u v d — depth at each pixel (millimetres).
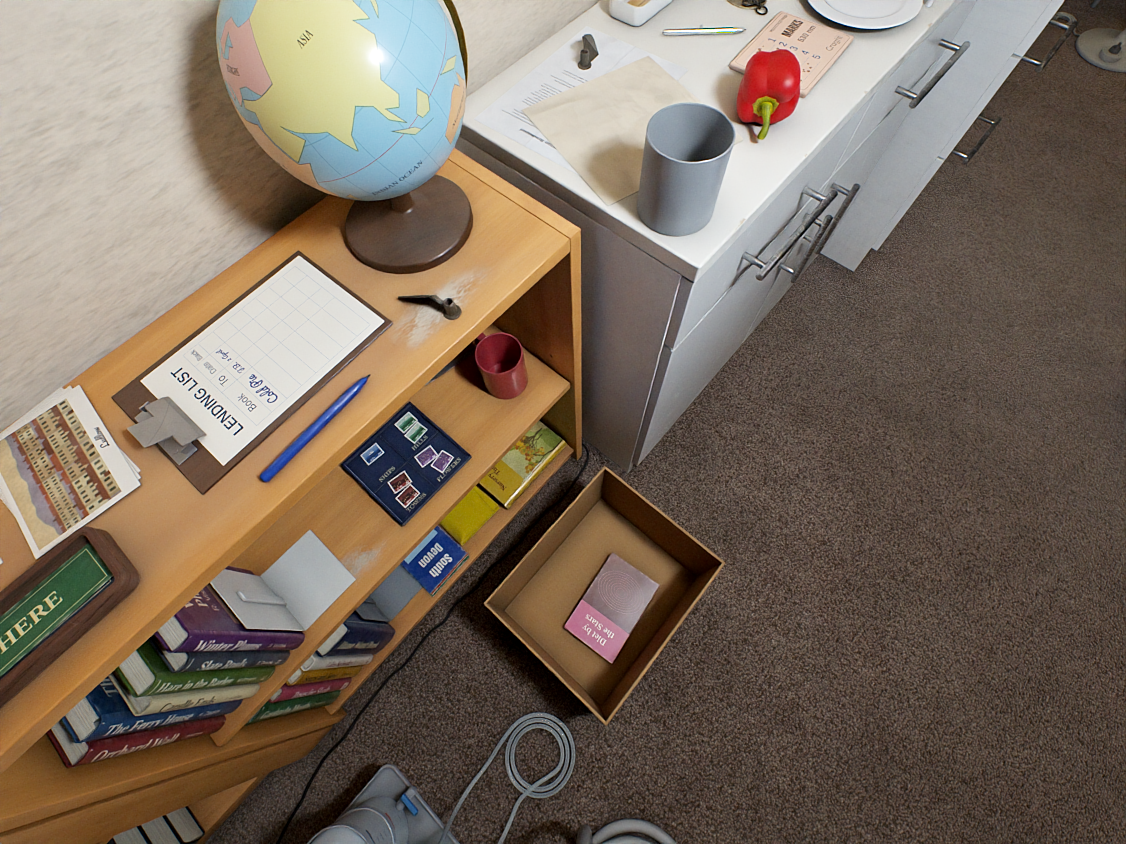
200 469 490
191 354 544
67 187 460
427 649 1154
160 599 445
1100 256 1537
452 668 1137
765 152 644
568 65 727
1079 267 1523
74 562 451
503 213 616
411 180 466
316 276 582
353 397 516
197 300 577
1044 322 1450
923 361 1412
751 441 1332
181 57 466
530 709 1099
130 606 444
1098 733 1049
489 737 1081
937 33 822
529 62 733
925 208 1635
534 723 1089
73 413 520
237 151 548
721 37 742
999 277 1518
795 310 1493
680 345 757
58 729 541
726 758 1052
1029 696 1080
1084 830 986
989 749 1044
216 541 464
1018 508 1240
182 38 458
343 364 533
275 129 401
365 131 401
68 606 436
